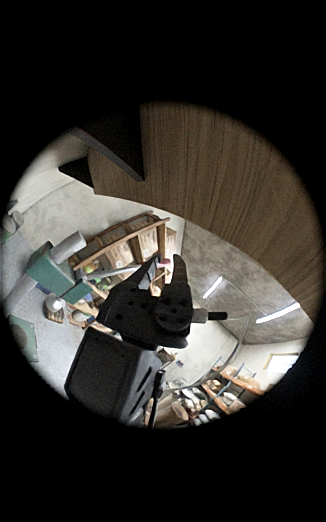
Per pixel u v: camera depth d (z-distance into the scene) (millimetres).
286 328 735
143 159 59
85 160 181
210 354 2258
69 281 115
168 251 1685
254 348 1555
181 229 2157
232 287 1872
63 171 151
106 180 150
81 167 193
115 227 1106
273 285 986
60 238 699
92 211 818
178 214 75
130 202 1058
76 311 1109
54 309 110
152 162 56
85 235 919
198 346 2526
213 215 53
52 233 599
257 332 1533
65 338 229
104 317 55
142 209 1239
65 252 97
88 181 257
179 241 2416
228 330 2698
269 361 744
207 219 58
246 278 1470
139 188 92
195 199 55
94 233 991
